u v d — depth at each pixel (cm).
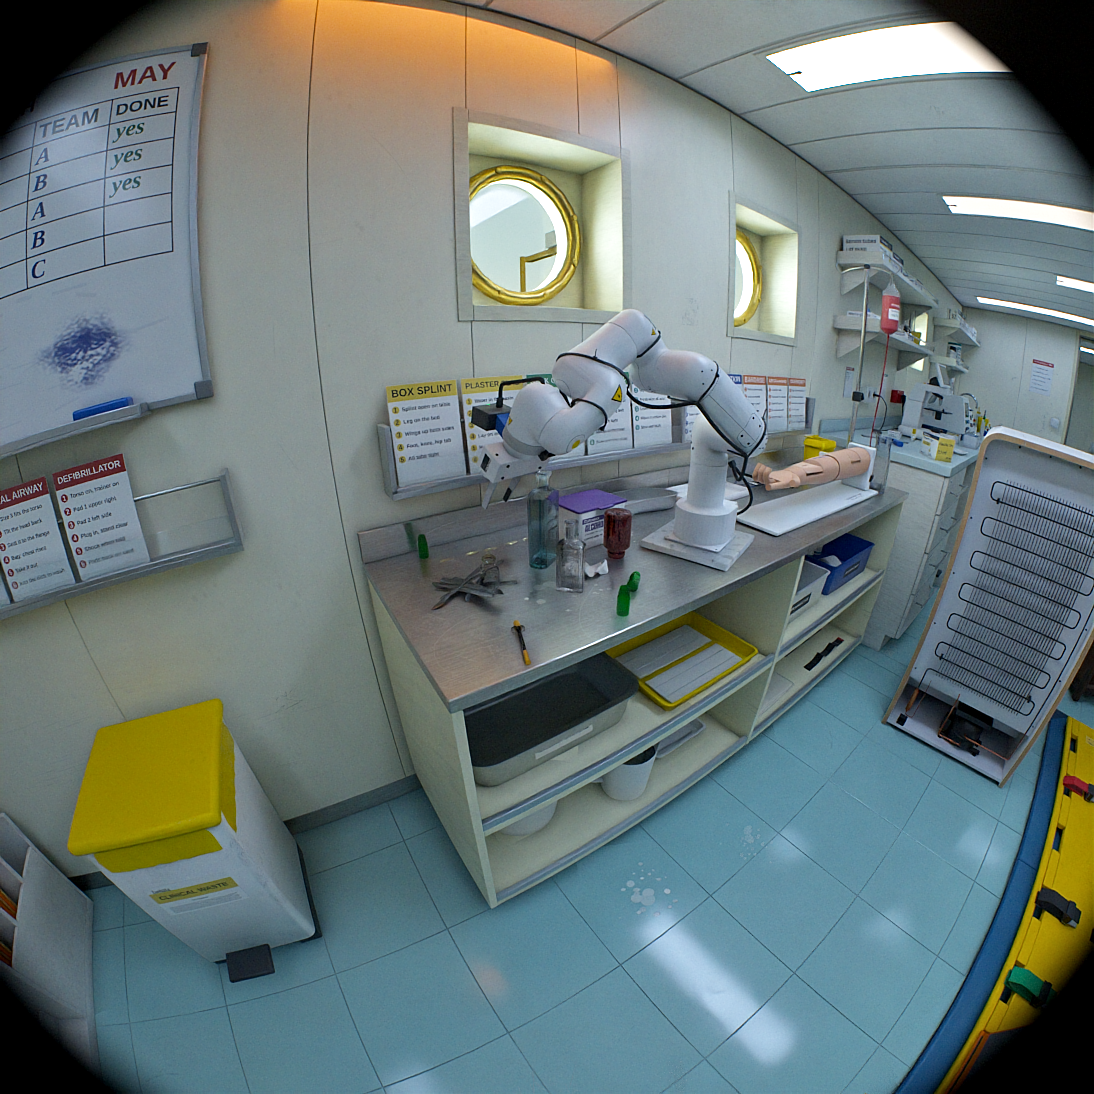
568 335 101.4
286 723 98.0
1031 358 242.5
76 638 65.0
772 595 110.7
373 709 110.1
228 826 61.7
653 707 101.9
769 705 141.2
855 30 43.7
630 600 78.6
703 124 95.0
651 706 102.2
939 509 142.0
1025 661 93.3
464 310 86.4
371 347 80.2
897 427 214.5
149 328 56.1
